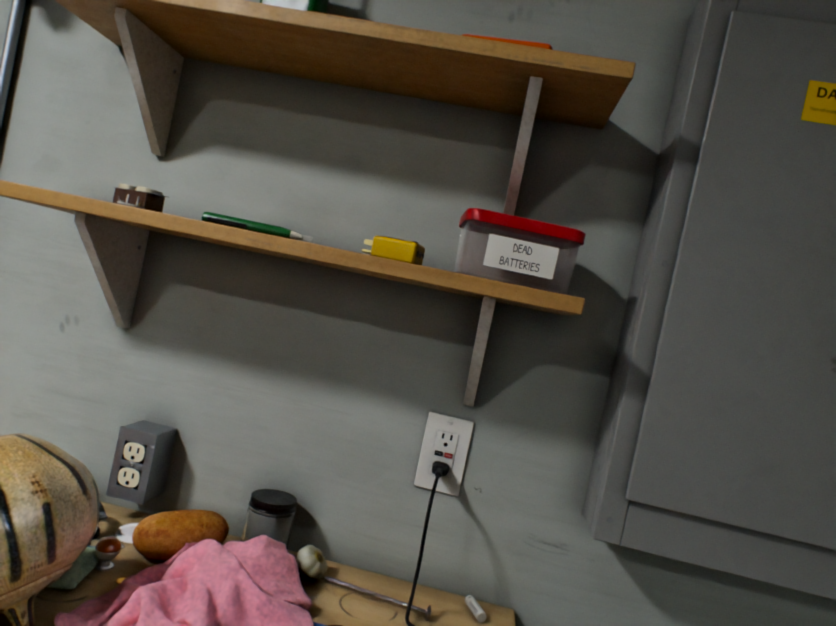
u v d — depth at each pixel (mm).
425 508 963
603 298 936
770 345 798
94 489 709
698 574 916
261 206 999
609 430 865
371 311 976
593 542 934
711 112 809
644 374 825
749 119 803
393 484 970
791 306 795
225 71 1008
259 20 799
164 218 806
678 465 809
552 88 819
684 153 822
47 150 1042
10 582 611
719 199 806
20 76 1049
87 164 1034
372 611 849
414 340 968
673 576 920
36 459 656
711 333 806
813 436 791
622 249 933
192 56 1001
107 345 1027
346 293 981
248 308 1000
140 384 1019
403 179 973
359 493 976
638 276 887
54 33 1043
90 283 1031
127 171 1026
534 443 945
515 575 947
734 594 910
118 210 813
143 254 1017
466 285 760
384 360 973
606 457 849
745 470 799
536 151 949
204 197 1010
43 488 636
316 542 983
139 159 1023
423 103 970
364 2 983
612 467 828
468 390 920
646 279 835
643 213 930
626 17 936
